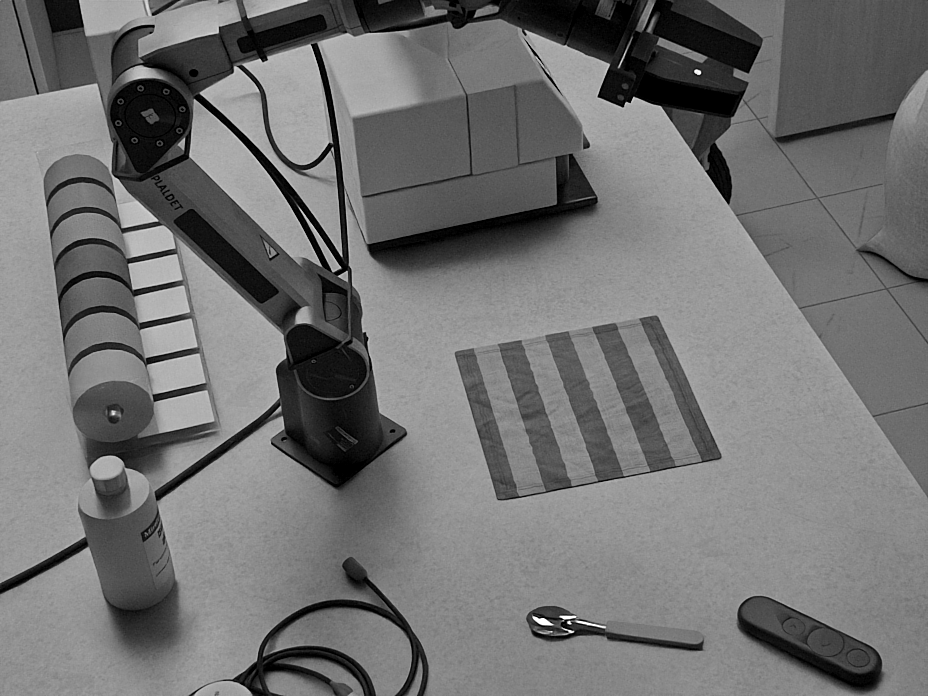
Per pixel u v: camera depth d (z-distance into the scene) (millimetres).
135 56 1202
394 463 1463
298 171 1820
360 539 1396
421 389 1535
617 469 1439
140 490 1300
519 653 1294
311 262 1406
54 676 1304
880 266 3093
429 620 1325
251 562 1384
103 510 1286
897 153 2918
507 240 1701
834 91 3366
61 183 1684
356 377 1378
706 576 1342
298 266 1375
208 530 1415
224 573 1376
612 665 1279
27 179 1840
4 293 1684
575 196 1725
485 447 1470
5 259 1729
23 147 1890
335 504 1429
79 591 1371
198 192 1274
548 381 1531
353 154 1629
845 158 3365
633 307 1607
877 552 1351
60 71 3818
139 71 1180
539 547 1377
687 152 1802
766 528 1378
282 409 1473
